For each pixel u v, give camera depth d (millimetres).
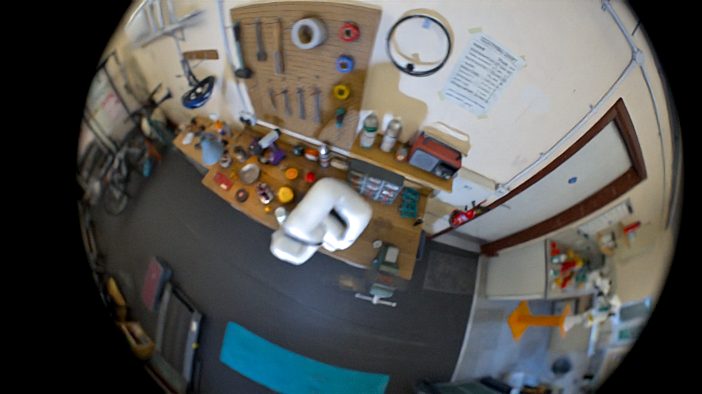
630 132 233
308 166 1070
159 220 1083
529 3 222
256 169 956
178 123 1642
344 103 742
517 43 344
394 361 1143
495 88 503
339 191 478
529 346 1236
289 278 1399
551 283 933
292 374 848
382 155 797
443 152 715
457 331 1393
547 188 889
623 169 427
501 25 324
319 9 407
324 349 1101
